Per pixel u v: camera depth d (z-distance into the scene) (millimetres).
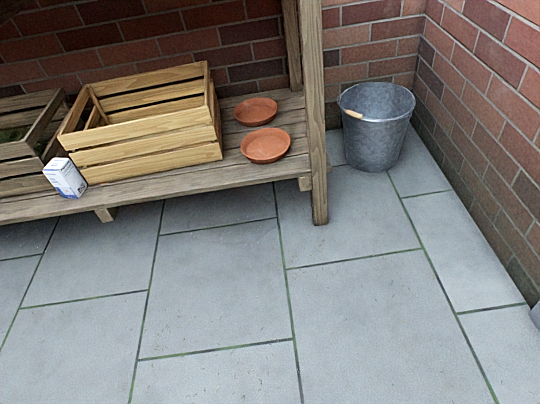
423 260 1077
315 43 771
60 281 1202
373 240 1152
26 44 1217
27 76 1297
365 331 950
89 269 1222
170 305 1083
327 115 1542
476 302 964
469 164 1127
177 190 1056
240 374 915
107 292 1145
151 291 1127
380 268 1077
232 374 917
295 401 854
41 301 1154
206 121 1013
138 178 1121
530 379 819
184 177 1094
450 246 1098
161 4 1169
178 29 1231
